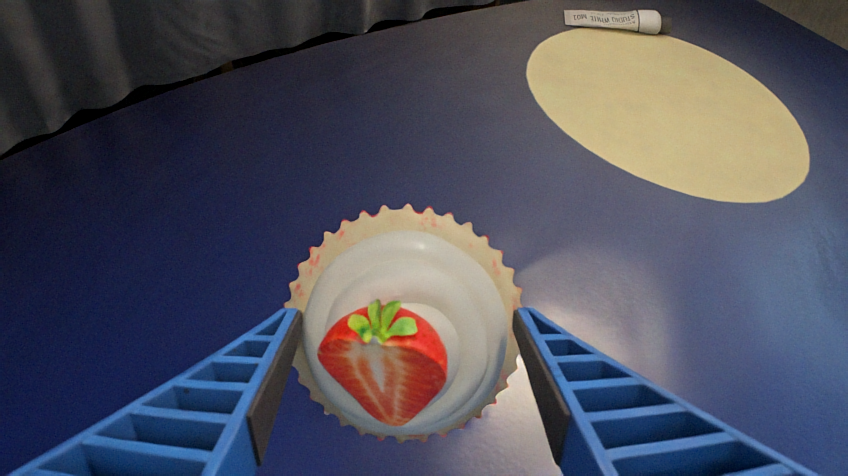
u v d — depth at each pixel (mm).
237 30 528
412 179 408
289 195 395
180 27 482
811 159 443
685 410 81
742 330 307
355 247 129
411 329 99
